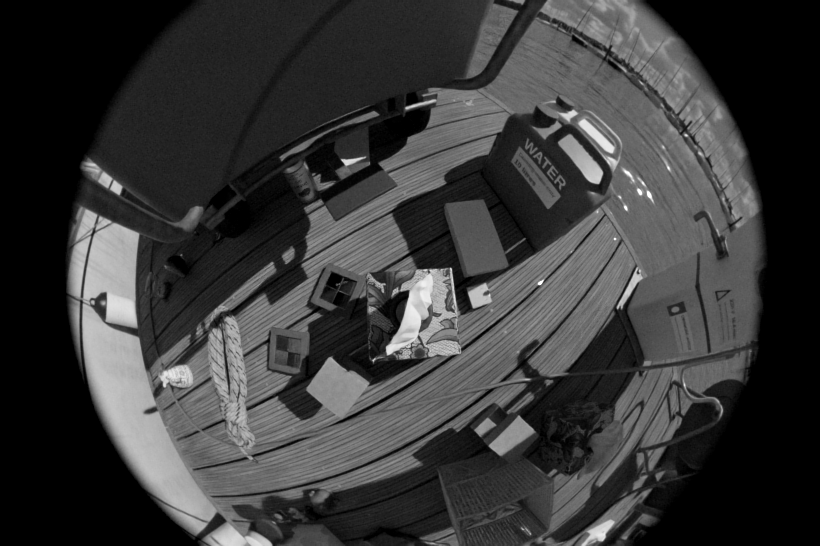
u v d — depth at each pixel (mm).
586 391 440
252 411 374
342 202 340
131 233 534
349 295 492
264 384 405
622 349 481
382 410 416
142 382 343
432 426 410
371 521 294
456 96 793
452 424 413
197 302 443
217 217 329
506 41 174
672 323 322
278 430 368
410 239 546
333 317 475
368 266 517
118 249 384
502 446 299
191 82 68
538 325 497
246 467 303
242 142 181
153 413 314
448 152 655
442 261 534
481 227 525
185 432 283
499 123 744
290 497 292
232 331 403
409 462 375
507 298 514
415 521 309
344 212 335
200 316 432
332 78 189
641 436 356
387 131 674
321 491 306
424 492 344
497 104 806
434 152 651
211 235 513
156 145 81
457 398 435
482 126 723
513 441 302
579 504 282
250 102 146
